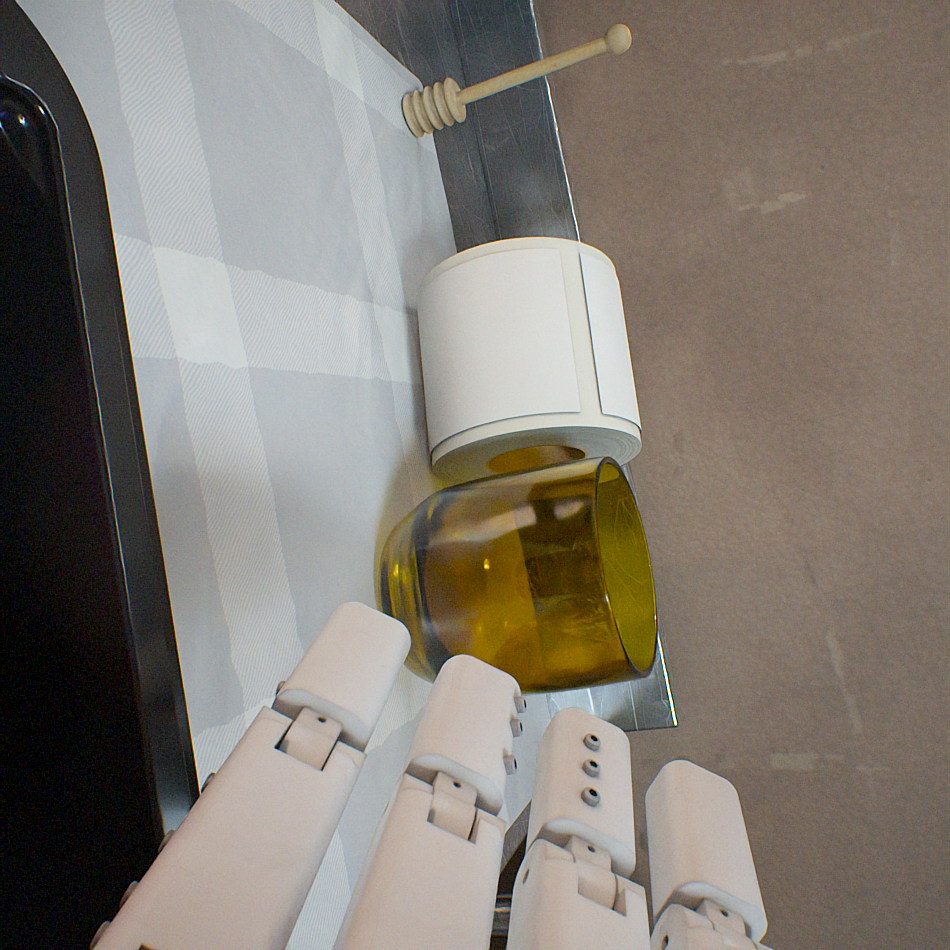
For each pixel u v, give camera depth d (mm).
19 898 123
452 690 129
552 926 95
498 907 513
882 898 503
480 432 320
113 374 126
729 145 506
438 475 362
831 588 502
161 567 129
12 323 125
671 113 516
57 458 123
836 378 494
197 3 269
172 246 235
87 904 120
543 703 440
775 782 520
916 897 497
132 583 122
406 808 102
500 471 368
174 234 237
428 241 412
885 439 487
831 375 495
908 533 486
